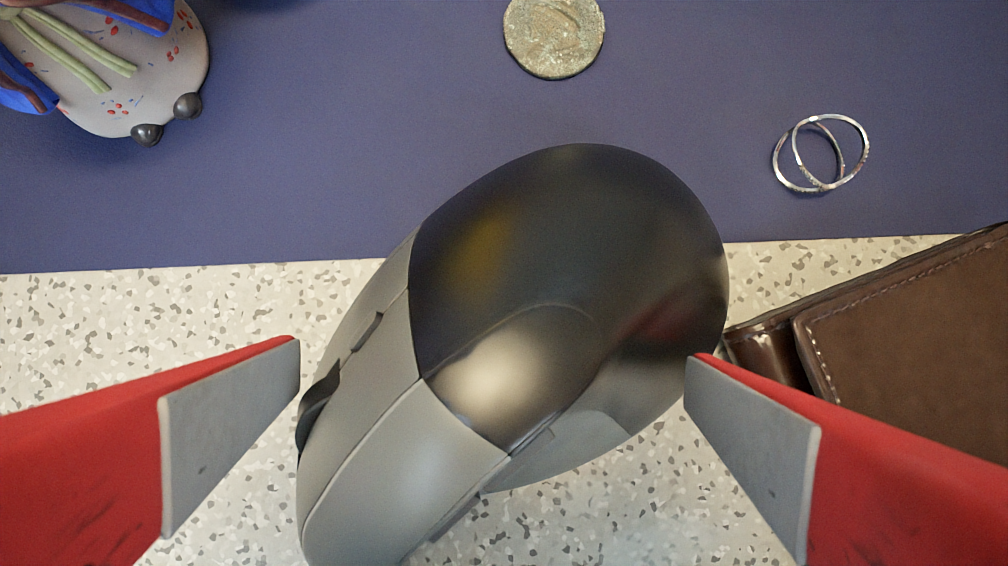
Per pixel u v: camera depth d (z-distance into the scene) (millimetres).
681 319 115
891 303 139
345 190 166
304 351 162
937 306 141
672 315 112
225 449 86
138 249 164
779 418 79
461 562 156
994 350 142
